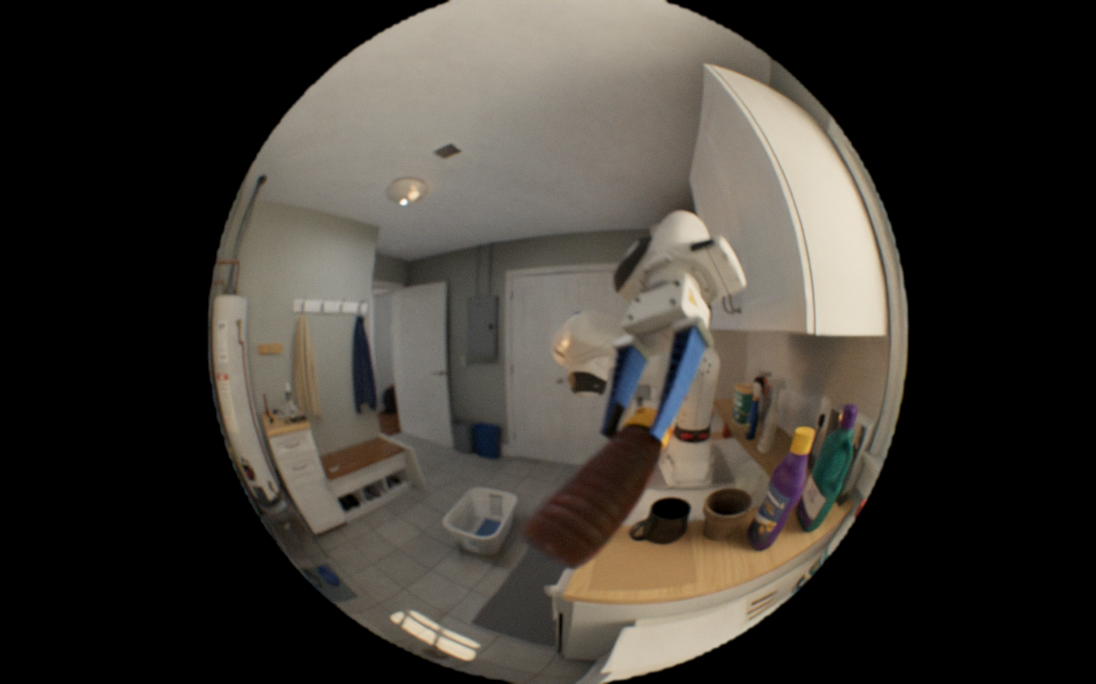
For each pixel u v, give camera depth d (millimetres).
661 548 369
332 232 1437
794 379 755
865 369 248
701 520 429
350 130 591
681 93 611
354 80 227
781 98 156
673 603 210
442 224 2217
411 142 935
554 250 2718
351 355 1777
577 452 2693
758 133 237
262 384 767
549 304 2753
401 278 3231
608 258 2556
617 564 344
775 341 976
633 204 1902
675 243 278
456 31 232
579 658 266
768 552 206
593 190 1717
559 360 679
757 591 130
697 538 368
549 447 2787
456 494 1974
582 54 478
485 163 1312
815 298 236
